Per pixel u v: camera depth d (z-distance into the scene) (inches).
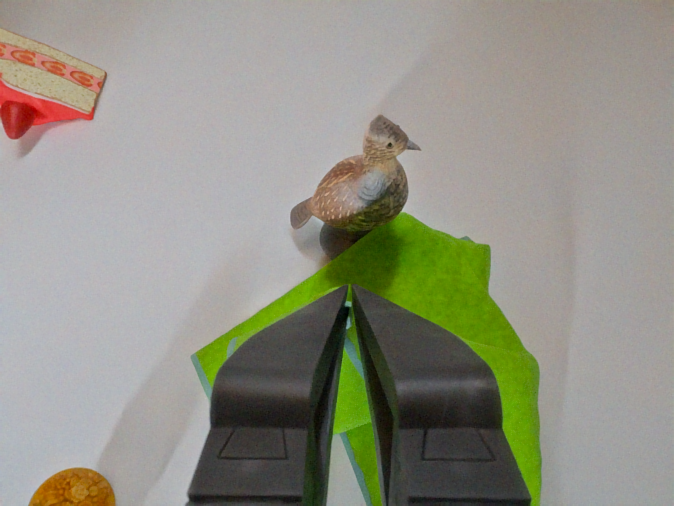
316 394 2.99
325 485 3.78
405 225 8.74
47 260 11.61
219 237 10.88
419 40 12.97
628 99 10.53
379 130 5.59
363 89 12.42
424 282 8.73
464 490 2.30
